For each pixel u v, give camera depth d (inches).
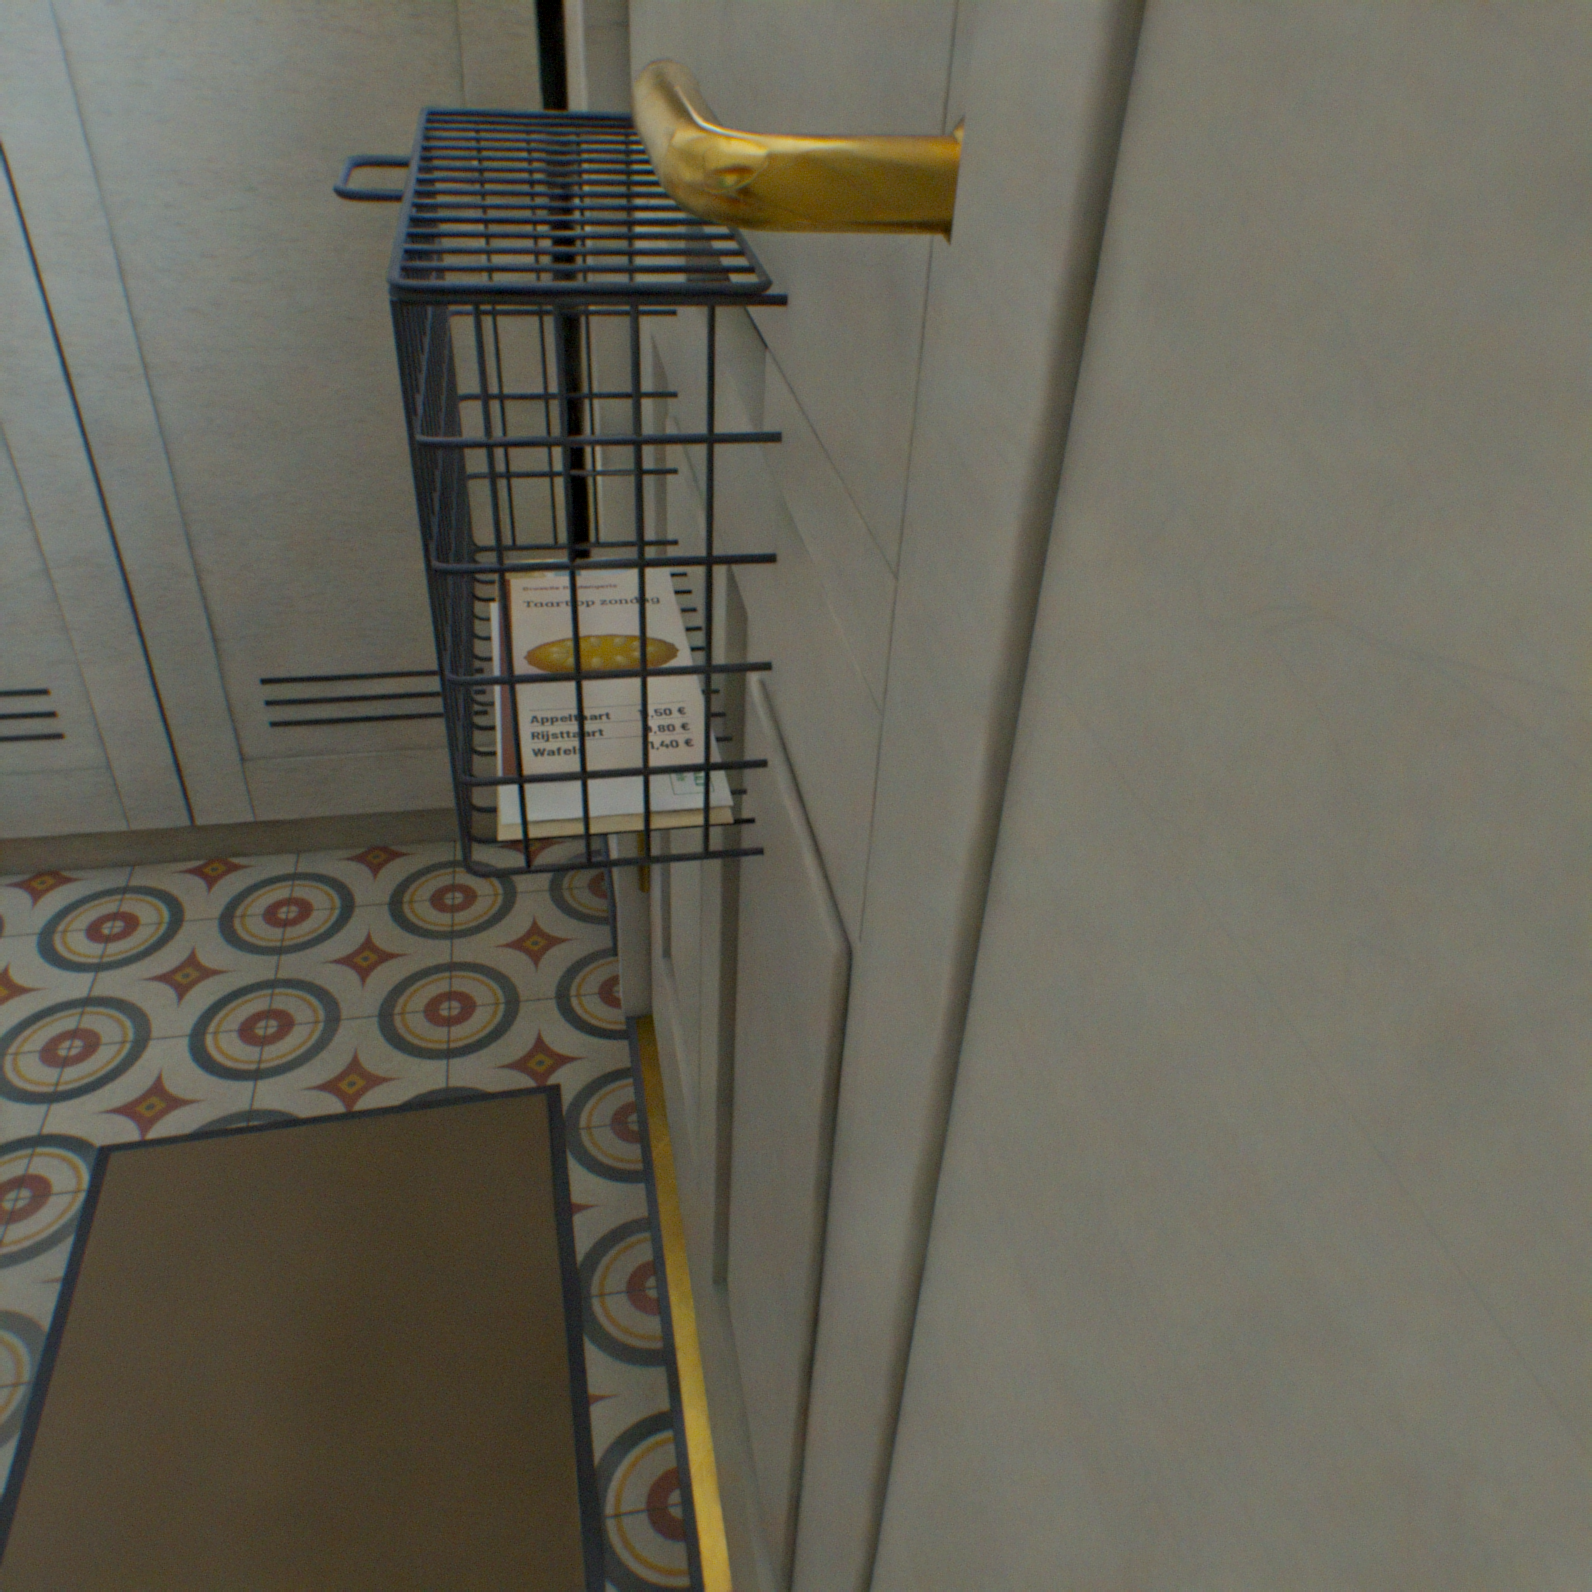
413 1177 52.27
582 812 24.52
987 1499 8.91
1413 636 3.92
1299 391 4.41
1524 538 3.47
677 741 26.49
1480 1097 3.79
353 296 52.46
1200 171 4.95
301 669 61.28
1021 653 6.98
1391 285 3.92
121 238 49.87
